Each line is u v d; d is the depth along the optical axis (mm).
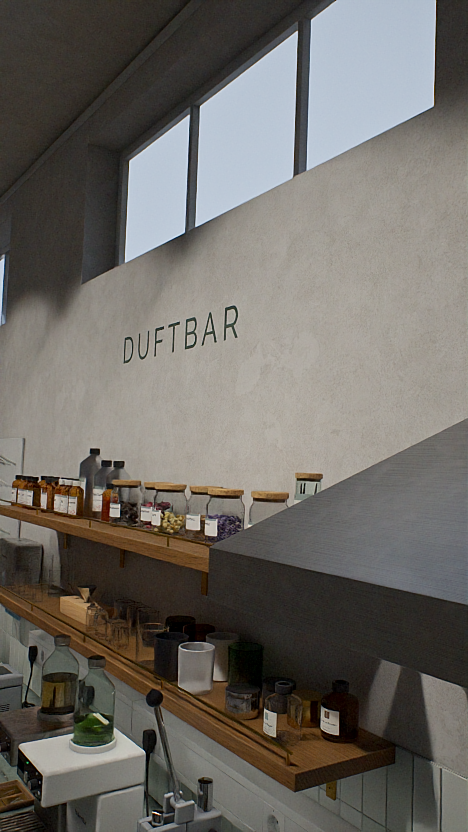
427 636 637
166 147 2517
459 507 738
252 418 1691
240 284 1774
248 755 1223
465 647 603
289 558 819
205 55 2111
